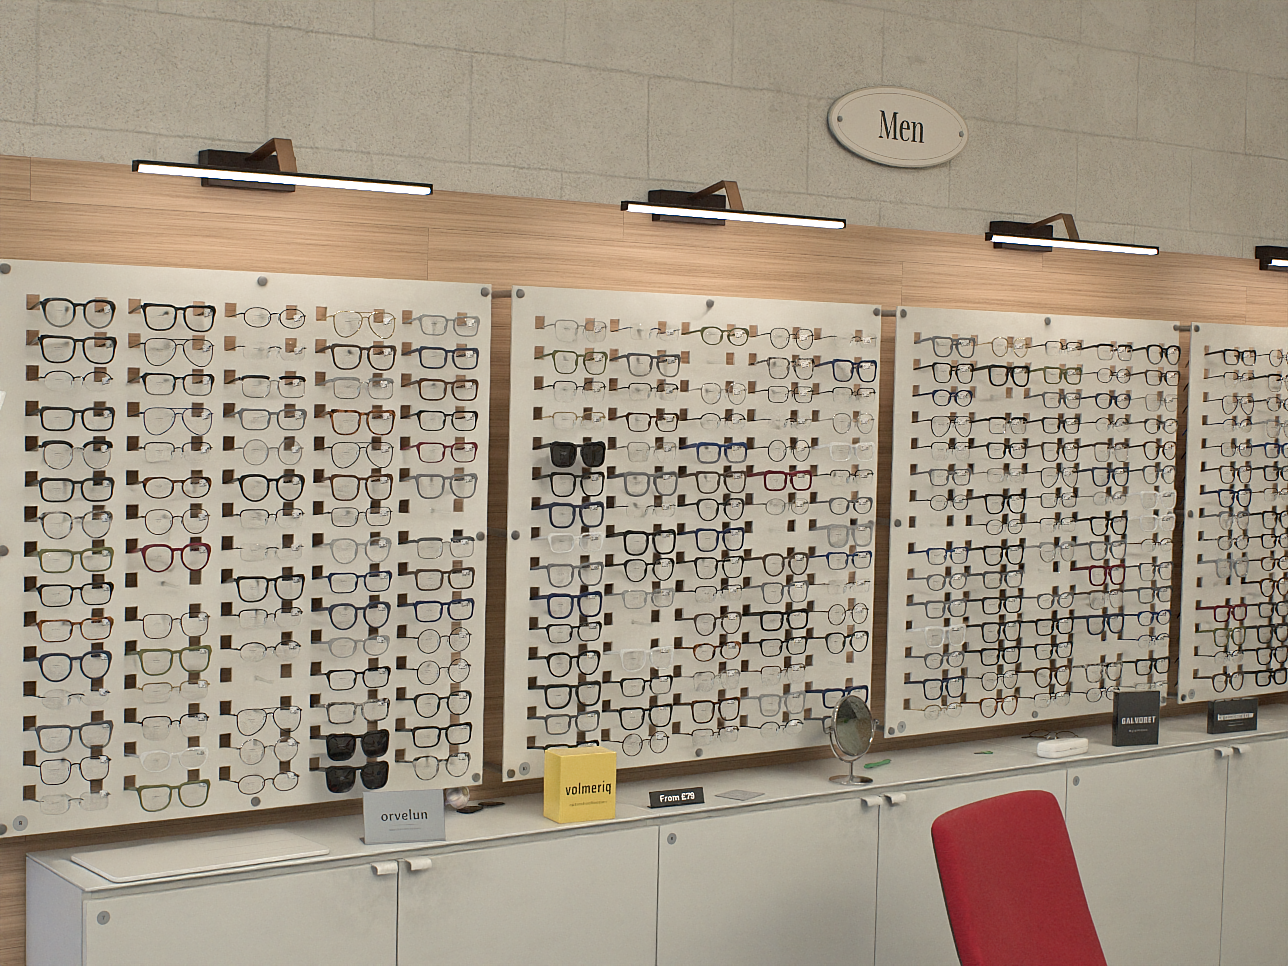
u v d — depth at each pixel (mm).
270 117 3899
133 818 3663
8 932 3660
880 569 4860
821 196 4717
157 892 3509
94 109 3695
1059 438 5200
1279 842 5337
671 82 4450
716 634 4426
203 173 3599
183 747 3713
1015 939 3872
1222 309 5554
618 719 4284
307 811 4001
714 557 4412
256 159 3827
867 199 4801
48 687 3559
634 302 4253
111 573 3616
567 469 4176
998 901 3861
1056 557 5042
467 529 4044
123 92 3725
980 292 5009
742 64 4562
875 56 4793
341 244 3982
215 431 3719
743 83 4567
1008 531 4938
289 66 3917
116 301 3596
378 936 3764
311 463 3836
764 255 4604
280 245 3906
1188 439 5314
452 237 4127
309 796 3869
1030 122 5107
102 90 3702
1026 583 4984
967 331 4823
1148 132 5368
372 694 4073
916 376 4734
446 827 3964
